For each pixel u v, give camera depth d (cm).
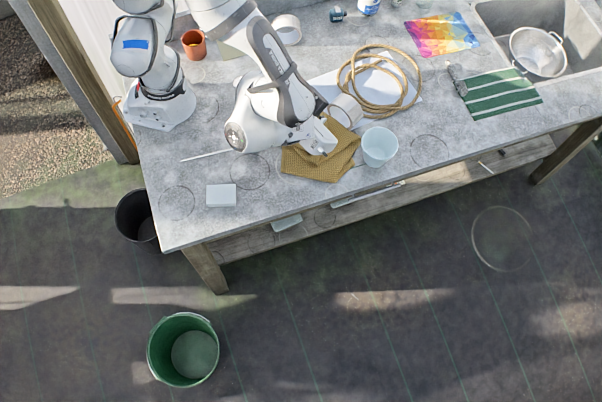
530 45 168.1
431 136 134.6
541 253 213.2
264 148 105.2
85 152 232.3
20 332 200.9
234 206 127.4
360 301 206.4
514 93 140.0
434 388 193.2
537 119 137.1
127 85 141.2
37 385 192.9
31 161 231.0
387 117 136.7
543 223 218.4
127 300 206.6
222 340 200.9
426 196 199.5
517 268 210.9
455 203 222.0
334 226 195.1
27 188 225.8
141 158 132.4
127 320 203.6
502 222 218.7
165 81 119.3
